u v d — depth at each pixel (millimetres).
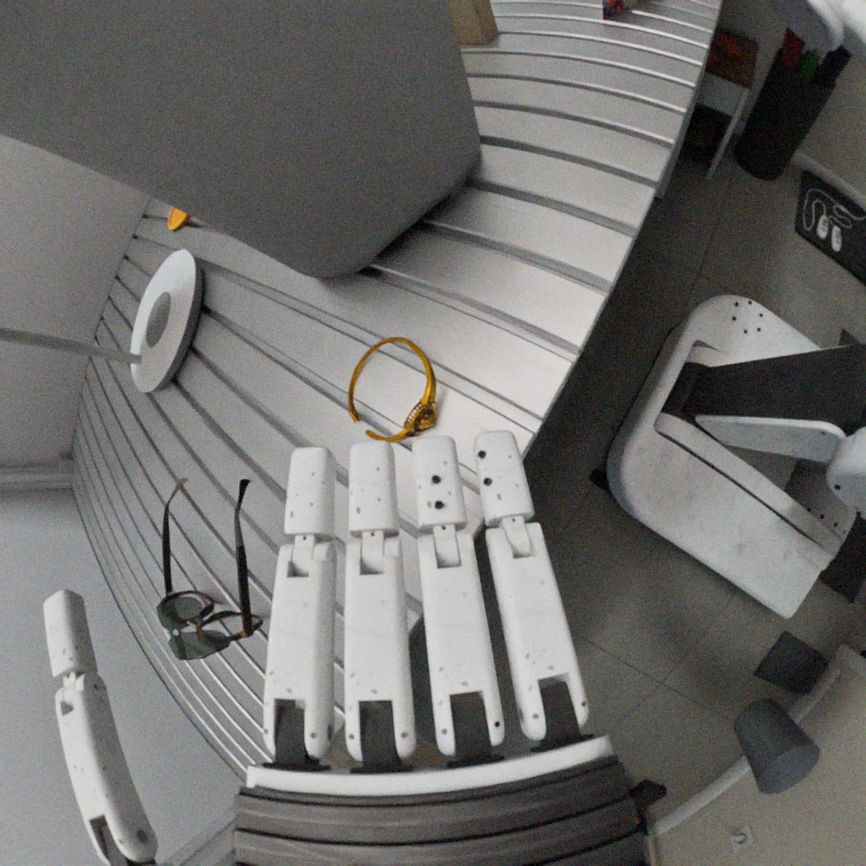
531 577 75
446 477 92
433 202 185
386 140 127
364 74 90
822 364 222
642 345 843
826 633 554
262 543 246
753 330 441
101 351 269
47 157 210
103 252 404
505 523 88
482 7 153
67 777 126
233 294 275
